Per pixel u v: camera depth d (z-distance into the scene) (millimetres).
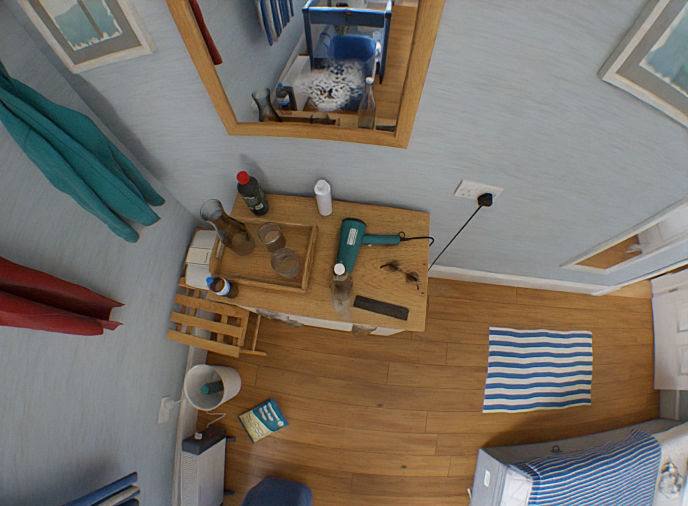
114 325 774
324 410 1473
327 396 1503
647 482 702
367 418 1460
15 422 361
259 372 1540
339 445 1399
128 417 857
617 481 736
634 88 338
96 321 645
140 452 892
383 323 837
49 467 427
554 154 607
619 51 295
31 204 461
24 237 449
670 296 1480
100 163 570
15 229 419
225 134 727
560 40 336
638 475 727
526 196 811
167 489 1035
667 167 493
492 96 499
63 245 589
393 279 886
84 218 663
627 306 1680
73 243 628
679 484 648
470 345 1612
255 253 900
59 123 429
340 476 1329
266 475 1313
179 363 1286
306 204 975
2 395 342
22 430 376
